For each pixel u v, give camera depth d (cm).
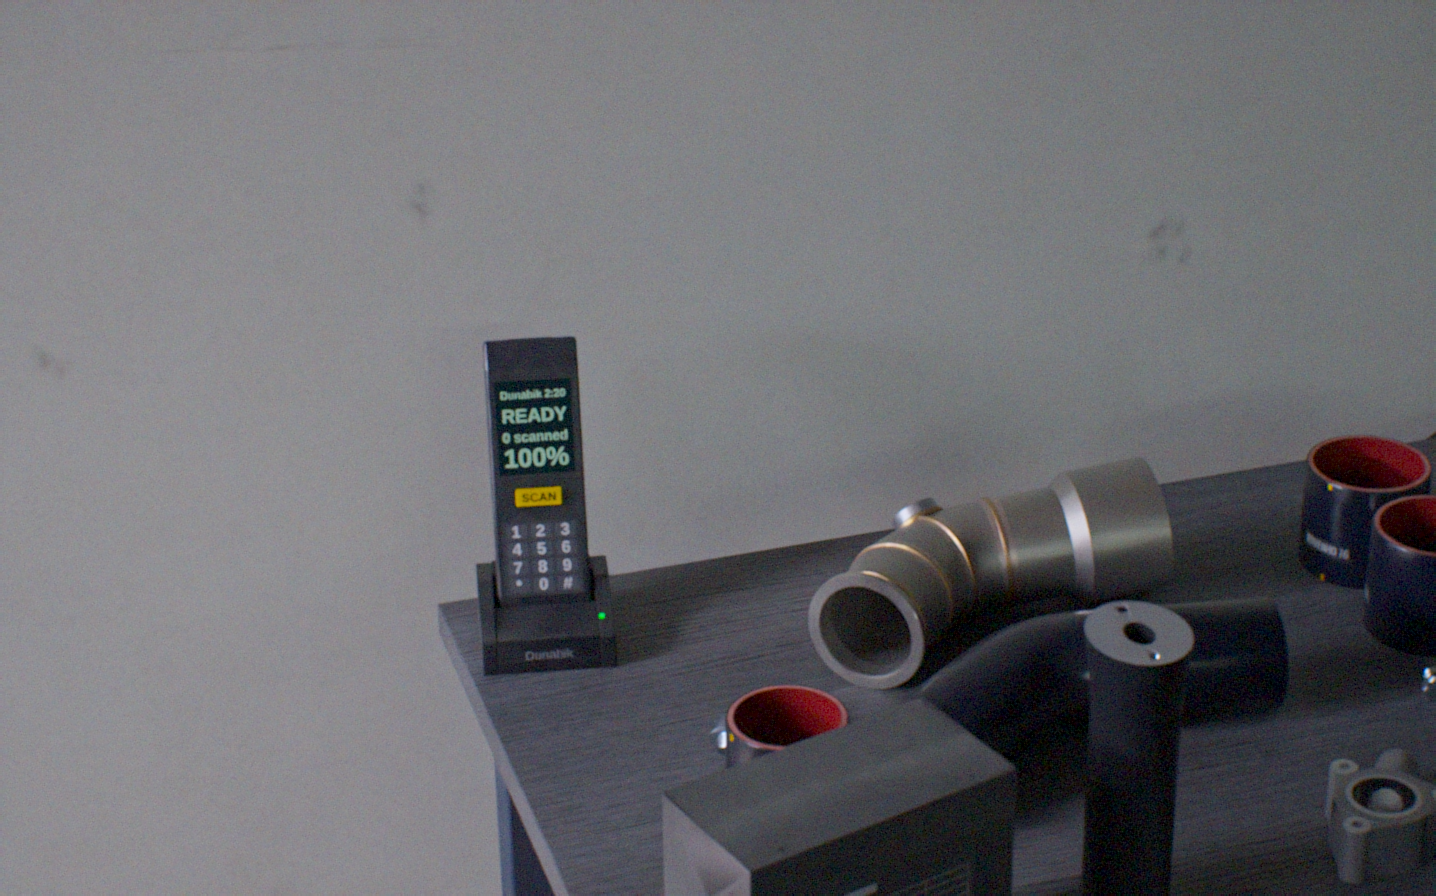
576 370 198.8
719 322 211.5
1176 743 166.3
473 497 211.9
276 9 192.2
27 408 199.1
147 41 190.6
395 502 210.2
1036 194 214.5
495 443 198.8
